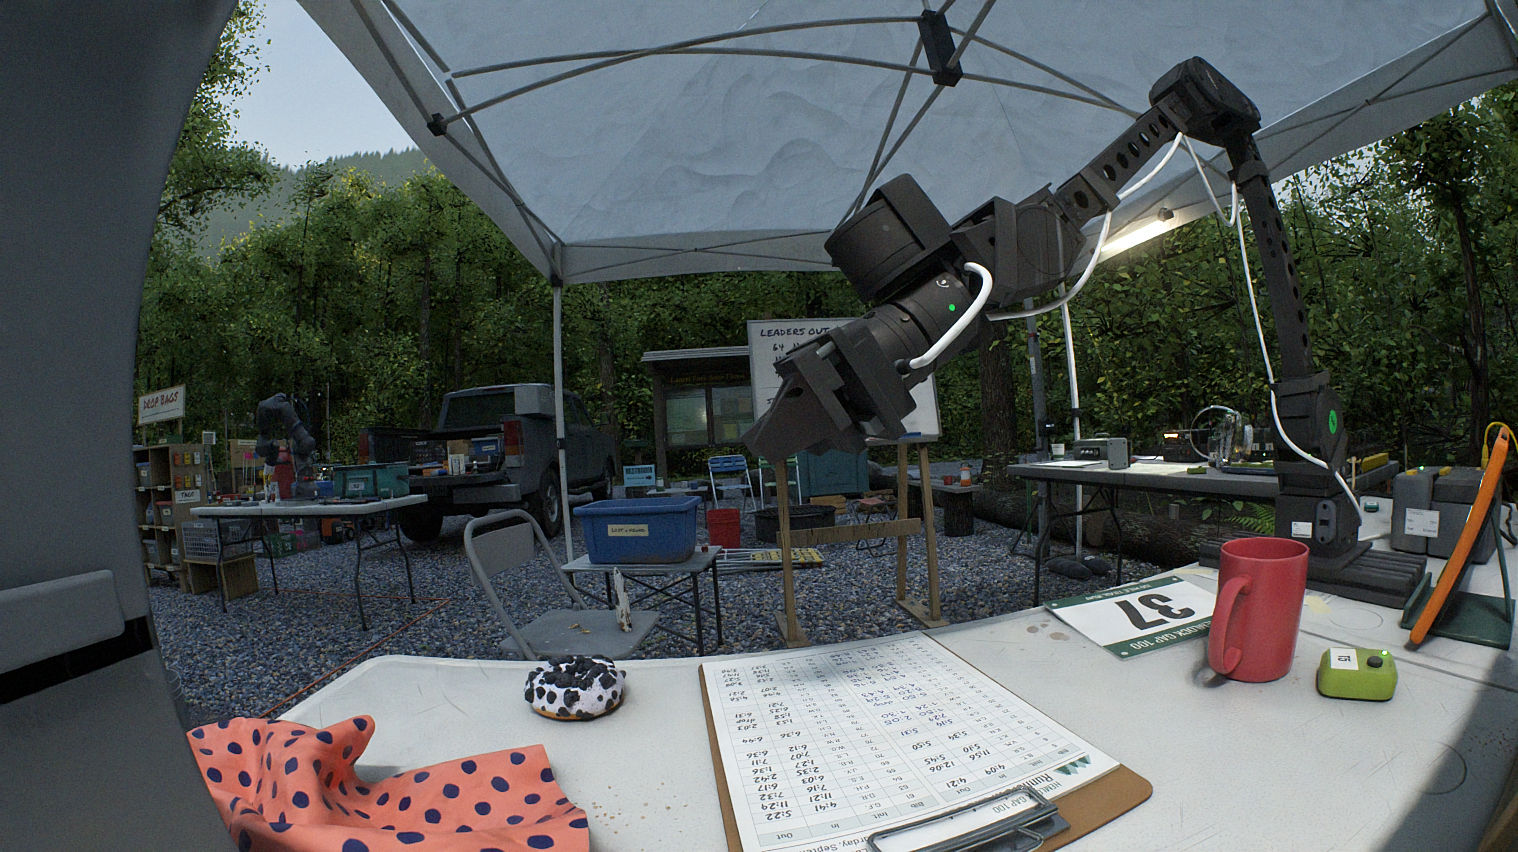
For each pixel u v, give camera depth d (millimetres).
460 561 4449
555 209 2292
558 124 1686
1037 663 385
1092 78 1550
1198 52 1096
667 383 7909
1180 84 334
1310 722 173
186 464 2620
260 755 179
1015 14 1477
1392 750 103
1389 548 343
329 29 628
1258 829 124
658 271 2684
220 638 1848
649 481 7632
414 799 213
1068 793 210
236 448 4015
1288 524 394
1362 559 303
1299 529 377
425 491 4680
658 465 7915
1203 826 147
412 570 3988
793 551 4088
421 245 15533
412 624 2580
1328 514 329
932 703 341
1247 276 408
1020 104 1966
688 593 3333
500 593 3341
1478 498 112
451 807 218
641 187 2370
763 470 8059
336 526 5197
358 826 175
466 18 981
